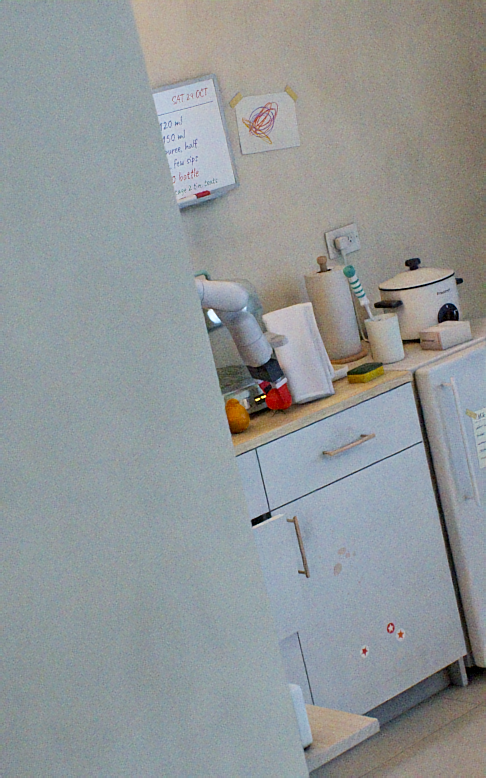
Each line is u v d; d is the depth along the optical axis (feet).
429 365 15.291
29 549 6.042
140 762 6.350
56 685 6.120
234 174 15.907
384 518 15.032
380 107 17.077
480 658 15.696
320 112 16.597
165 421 6.394
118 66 6.238
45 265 6.063
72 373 6.139
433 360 15.475
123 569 6.289
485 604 15.630
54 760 6.120
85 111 6.155
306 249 16.517
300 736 7.020
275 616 14.052
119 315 6.259
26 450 6.028
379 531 14.998
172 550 6.423
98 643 6.227
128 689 6.311
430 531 15.379
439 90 17.574
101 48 6.192
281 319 14.881
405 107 17.285
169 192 6.387
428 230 17.511
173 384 6.413
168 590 6.415
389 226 17.178
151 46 15.364
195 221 15.697
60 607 6.125
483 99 17.969
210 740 6.548
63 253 6.108
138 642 6.335
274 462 14.258
